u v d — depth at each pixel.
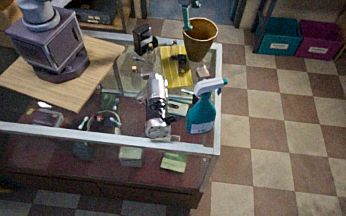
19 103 1.509
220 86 0.740
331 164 1.911
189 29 0.932
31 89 1.009
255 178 1.829
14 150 1.388
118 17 2.595
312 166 1.896
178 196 1.394
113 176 1.325
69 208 1.672
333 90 2.323
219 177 1.825
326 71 2.456
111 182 1.332
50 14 0.875
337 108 2.209
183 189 1.304
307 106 2.211
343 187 1.814
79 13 2.444
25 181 1.496
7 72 1.055
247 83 2.336
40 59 0.936
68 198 1.707
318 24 2.536
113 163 1.365
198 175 1.344
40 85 1.022
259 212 1.698
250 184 1.804
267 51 2.524
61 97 0.992
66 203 1.689
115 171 1.341
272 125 2.088
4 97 1.379
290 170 1.873
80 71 1.046
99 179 1.319
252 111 2.161
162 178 1.328
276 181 1.822
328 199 1.762
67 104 0.974
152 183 1.311
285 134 2.044
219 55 1.188
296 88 2.322
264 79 2.371
